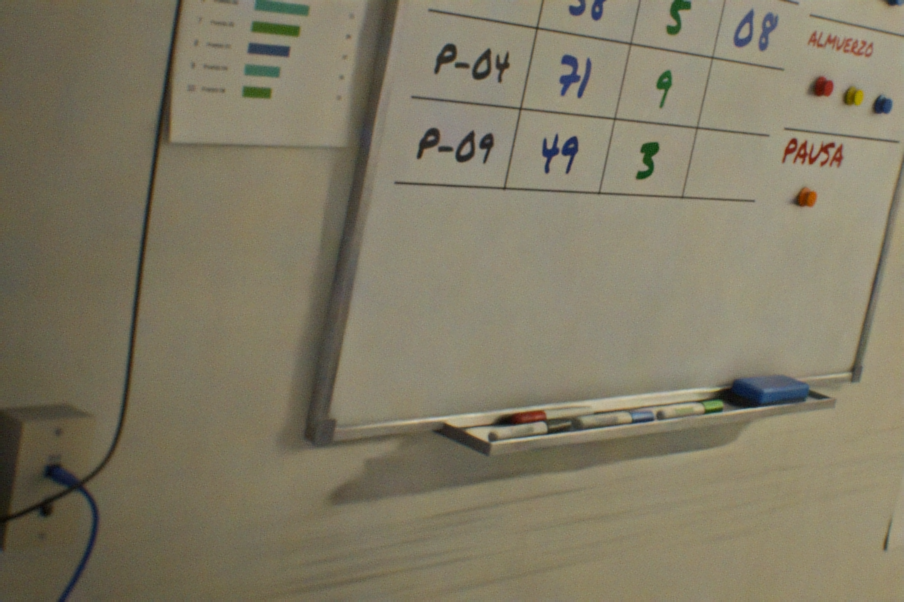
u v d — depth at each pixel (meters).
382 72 1.637
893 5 2.364
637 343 2.086
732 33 2.083
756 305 2.282
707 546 2.361
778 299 2.323
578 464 2.072
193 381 1.564
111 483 1.517
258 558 1.684
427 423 1.807
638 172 2.002
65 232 1.415
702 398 2.222
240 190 1.553
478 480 1.928
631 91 1.954
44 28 1.352
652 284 2.081
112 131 1.427
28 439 1.385
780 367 2.373
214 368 1.580
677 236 2.097
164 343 1.526
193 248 1.526
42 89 1.364
